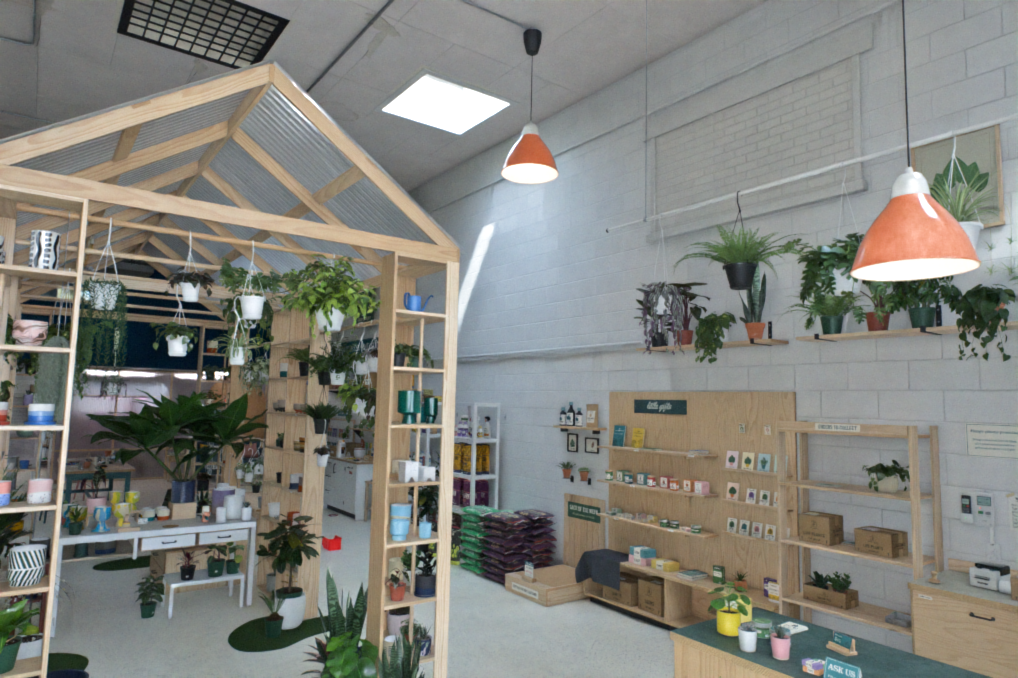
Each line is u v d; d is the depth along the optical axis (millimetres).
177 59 6701
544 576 6521
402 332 4563
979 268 4138
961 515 4056
